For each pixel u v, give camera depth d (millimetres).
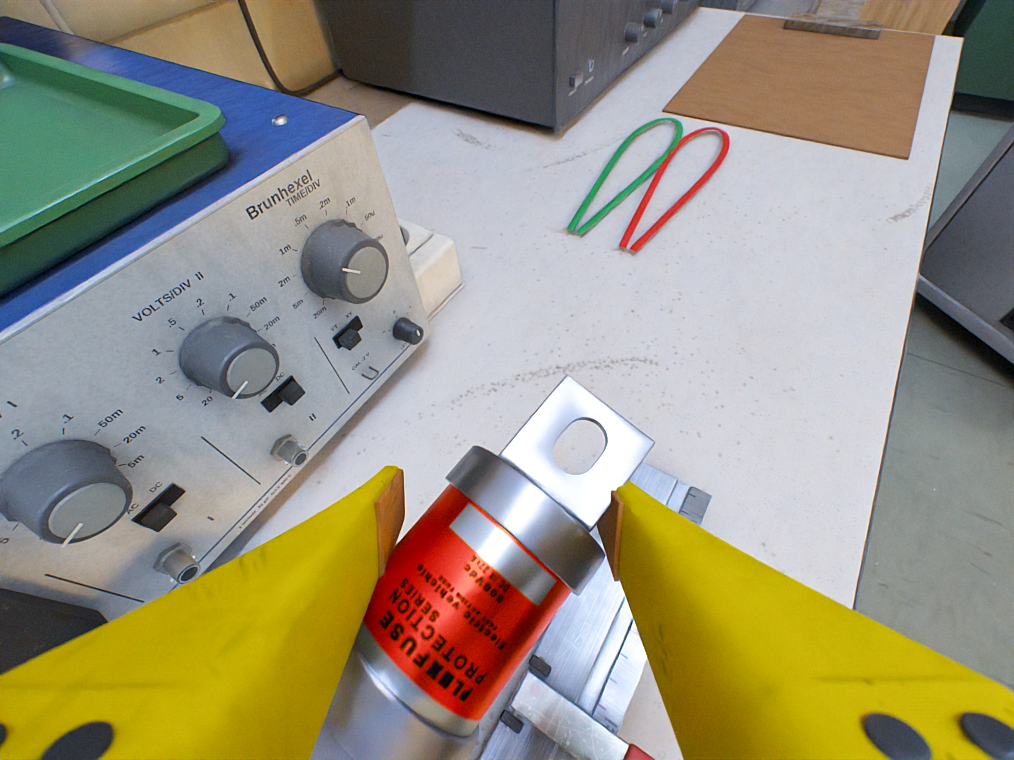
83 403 146
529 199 409
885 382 275
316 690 61
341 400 251
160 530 179
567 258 359
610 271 347
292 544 69
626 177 421
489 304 333
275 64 543
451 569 86
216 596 56
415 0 443
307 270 194
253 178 166
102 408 151
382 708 76
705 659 53
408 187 432
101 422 153
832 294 320
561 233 378
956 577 926
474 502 90
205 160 163
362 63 533
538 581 88
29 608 148
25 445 137
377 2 466
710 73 536
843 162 416
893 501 1023
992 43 1804
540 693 177
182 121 171
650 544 74
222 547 221
